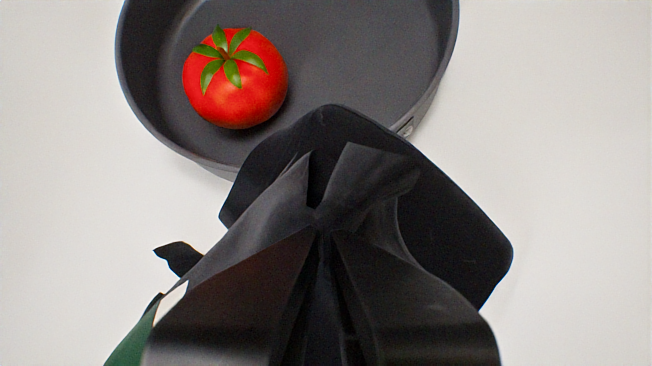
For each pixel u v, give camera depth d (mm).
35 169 278
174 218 257
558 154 246
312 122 204
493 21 280
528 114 256
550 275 225
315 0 299
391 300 83
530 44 272
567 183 240
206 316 75
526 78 264
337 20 291
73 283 250
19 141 287
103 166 274
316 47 286
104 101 290
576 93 257
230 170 215
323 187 187
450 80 269
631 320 214
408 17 286
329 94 273
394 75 273
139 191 265
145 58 275
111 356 201
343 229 133
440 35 272
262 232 155
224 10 304
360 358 108
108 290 246
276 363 75
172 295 193
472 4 286
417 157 206
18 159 282
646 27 267
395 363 69
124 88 238
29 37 316
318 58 283
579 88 258
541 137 250
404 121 215
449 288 88
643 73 257
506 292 224
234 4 305
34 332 243
